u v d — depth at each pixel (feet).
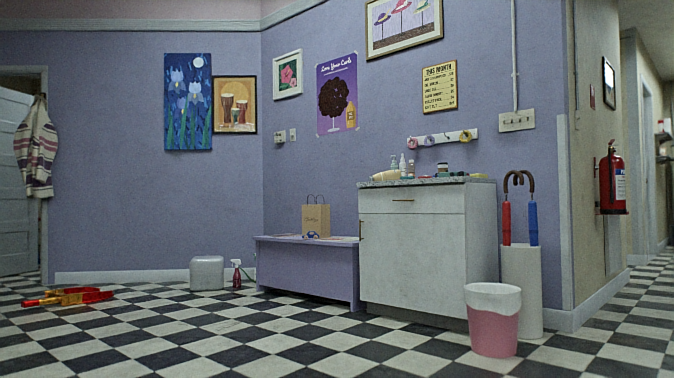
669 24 14.919
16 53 13.348
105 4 13.521
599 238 9.528
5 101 14.962
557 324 7.659
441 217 7.693
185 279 13.361
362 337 7.431
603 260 9.777
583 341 7.023
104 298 10.839
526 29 8.112
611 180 8.905
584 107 8.829
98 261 13.296
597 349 6.638
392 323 8.259
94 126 13.402
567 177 7.641
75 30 13.436
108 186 13.373
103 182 13.369
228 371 6.013
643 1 13.140
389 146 10.258
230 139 13.595
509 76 8.323
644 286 11.314
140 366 6.259
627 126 15.194
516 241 8.208
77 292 11.370
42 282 13.144
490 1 8.593
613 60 11.539
